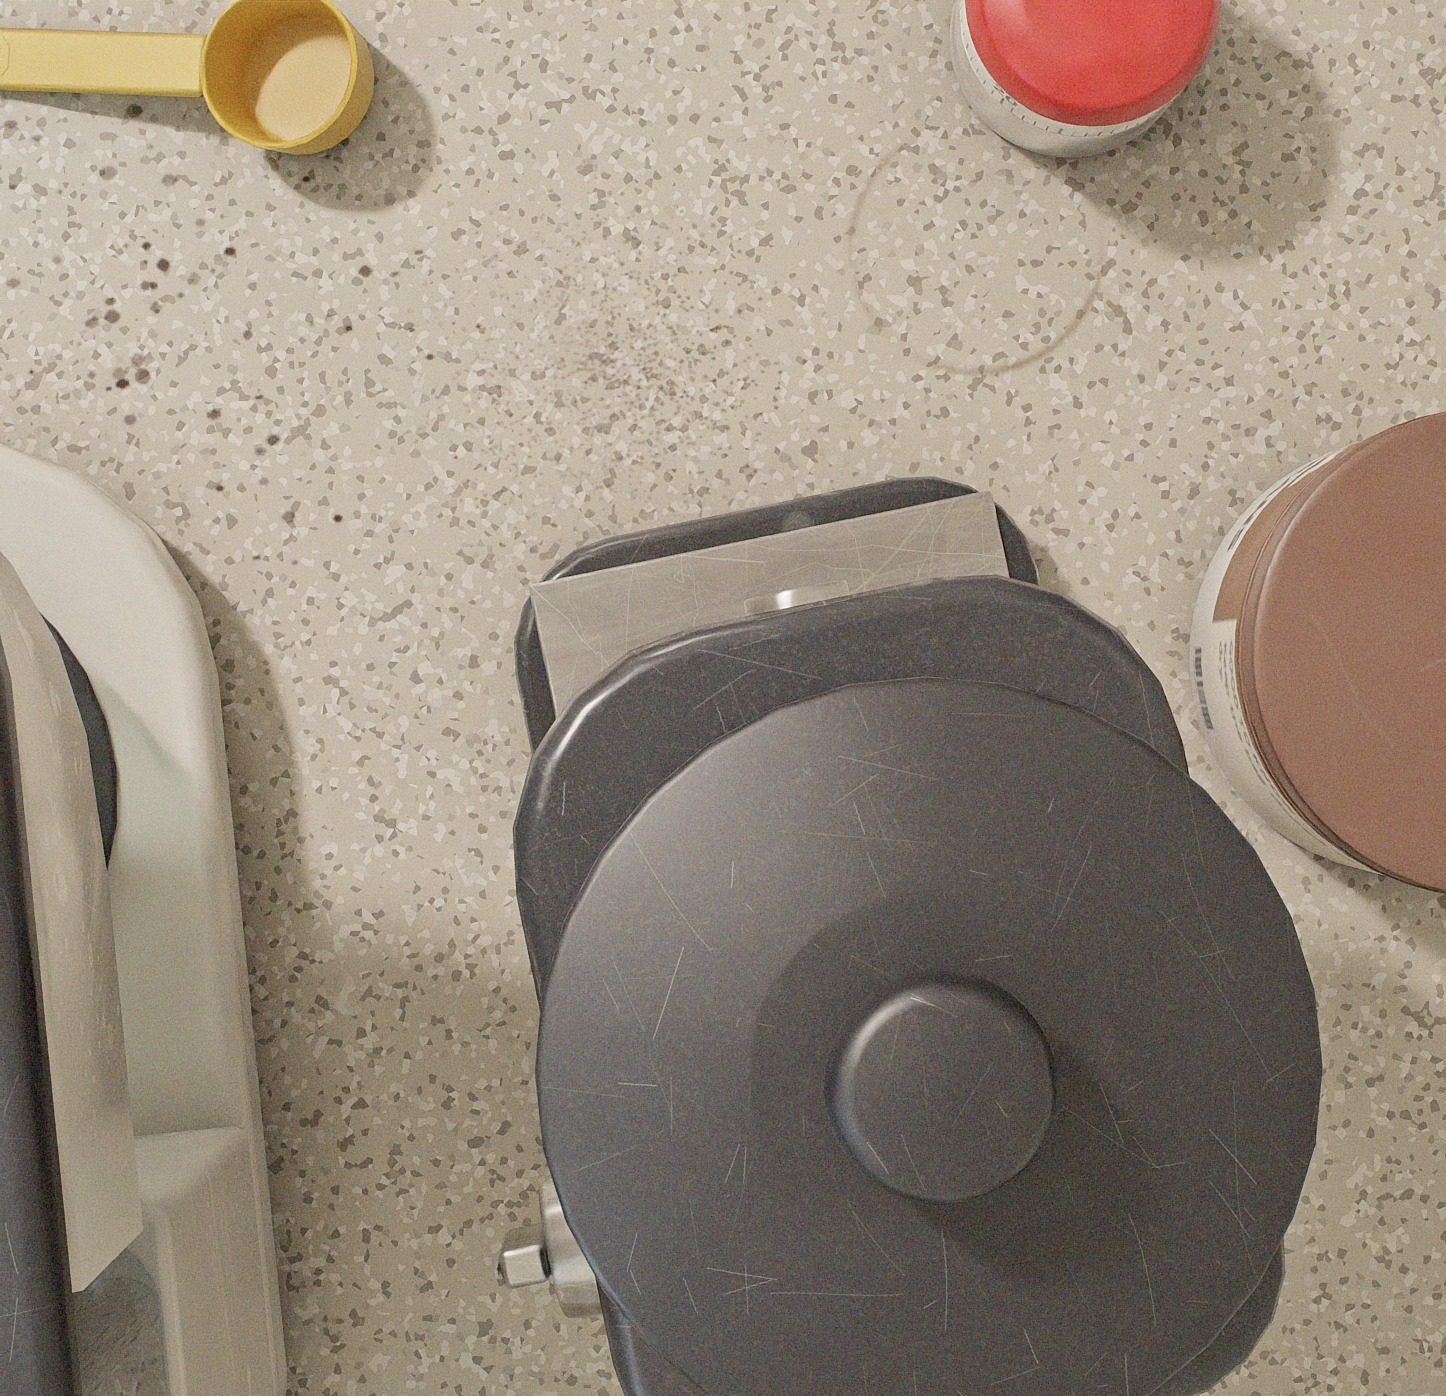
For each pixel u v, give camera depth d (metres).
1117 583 0.838
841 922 0.530
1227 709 0.786
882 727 0.535
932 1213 0.530
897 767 0.534
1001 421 0.838
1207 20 0.780
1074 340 0.838
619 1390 0.838
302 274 0.838
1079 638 0.633
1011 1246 0.531
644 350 0.838
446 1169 0.838
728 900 0.533
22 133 0.838
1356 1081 0.838
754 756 0.536
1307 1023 0.536
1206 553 0.838
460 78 0.838
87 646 0.802
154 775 0.802
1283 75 0.838
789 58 0.838
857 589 0.813
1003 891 0.531
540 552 0.838
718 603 0.813
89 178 0.838
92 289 0.838
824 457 0.838
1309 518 0.741
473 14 0.838
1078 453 0.838
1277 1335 0.838
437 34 0.838
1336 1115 0.838
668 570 0.813
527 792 0.636
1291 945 0.536
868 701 0.536
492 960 0.838
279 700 0.838
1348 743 0.741
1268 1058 0.535
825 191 0.838
